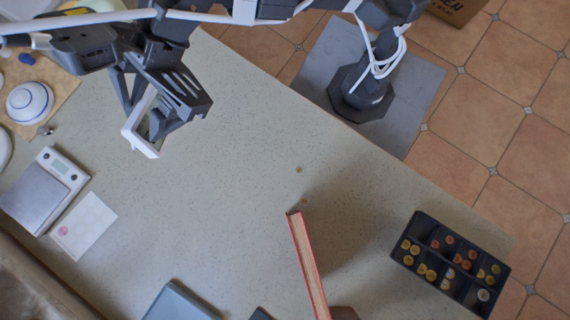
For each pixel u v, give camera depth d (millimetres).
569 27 1582
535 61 1542
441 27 1589
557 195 1396
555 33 1575
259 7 261
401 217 652
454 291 585
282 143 690
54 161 664
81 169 681
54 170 660
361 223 650
